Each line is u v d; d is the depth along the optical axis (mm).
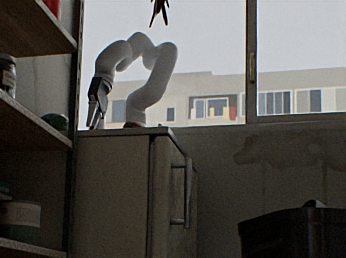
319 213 965
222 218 2250
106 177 1745
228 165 2278
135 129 1745
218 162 2290
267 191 2225
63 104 2489
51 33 1676
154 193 1703
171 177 1744
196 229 2181
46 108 2317
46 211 1774
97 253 1713
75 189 1763
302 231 974
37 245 1492
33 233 1521
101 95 2077
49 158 1800
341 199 2155
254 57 2340
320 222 965
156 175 1708
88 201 1746
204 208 2274
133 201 1712
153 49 2247
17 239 1493
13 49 1792
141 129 1740
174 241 1778
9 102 1352
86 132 1782
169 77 2174
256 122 2295
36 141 1667
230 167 2275
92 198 1745
